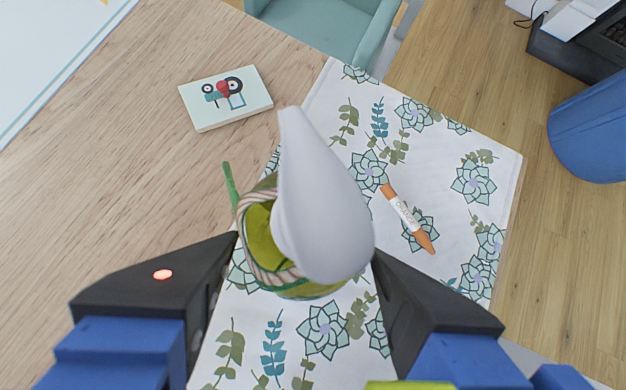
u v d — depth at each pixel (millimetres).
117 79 220
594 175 1147
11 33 213
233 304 189
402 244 222
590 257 1115
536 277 1050
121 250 188
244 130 226
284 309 194
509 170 259
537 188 1163
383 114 252
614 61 1384
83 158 199
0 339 164
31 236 181
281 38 257
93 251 185
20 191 187
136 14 238
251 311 190
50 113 204
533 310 1012
